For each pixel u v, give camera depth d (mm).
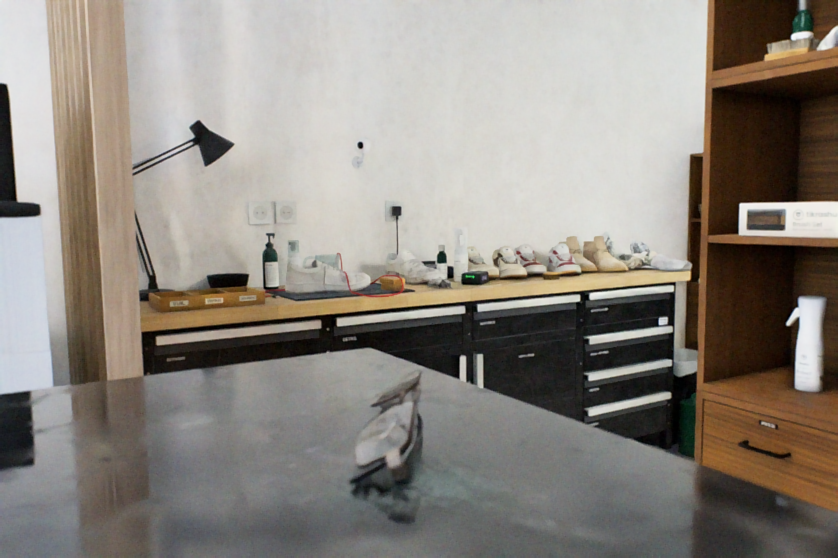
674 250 3729
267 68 2527
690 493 305
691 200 3734
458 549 257
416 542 263
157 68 2337
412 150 2861
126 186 1395
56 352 2251
